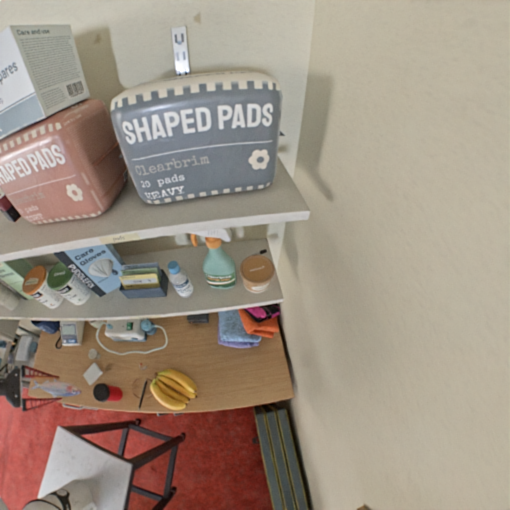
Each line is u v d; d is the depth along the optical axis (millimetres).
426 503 92
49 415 938
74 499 268
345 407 321
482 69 64
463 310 117
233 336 742
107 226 268
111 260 459
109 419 1059
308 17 229
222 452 1015
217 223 281
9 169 167
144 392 627
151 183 251
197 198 308
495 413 69
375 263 242
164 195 273
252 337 751
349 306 314
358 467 243
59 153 177
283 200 308
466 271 116
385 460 180
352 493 241
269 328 795
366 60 170
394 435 177
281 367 729
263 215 285
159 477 836
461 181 111
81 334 734
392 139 177
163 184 258
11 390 275
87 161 213
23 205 219
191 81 182
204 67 284
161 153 225
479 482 57
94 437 934
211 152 243
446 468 90
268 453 654
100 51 209
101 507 305
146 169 234
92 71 230
